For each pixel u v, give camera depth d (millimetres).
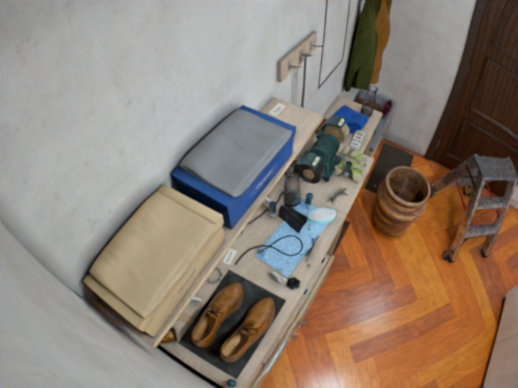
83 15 411
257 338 1149
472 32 1728
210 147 874
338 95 2144
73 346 216
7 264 236
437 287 2135
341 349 1927
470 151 2513
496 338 1714
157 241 726
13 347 108
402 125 2807
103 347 332
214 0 693
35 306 217
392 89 2602
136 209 798
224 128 916
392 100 2683
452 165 2756
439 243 2355
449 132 2540
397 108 2711
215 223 768
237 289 1266
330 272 2264
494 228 2076
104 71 528
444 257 2240
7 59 317
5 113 357
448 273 2194
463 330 1891
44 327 188
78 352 212
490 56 1770
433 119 2557
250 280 1335
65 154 527
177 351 1150
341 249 2369
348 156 1719
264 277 1343
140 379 311
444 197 2619
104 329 504
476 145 2427
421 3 1850
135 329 723
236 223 904
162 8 570
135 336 925
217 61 831
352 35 1859
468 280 2136
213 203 830
